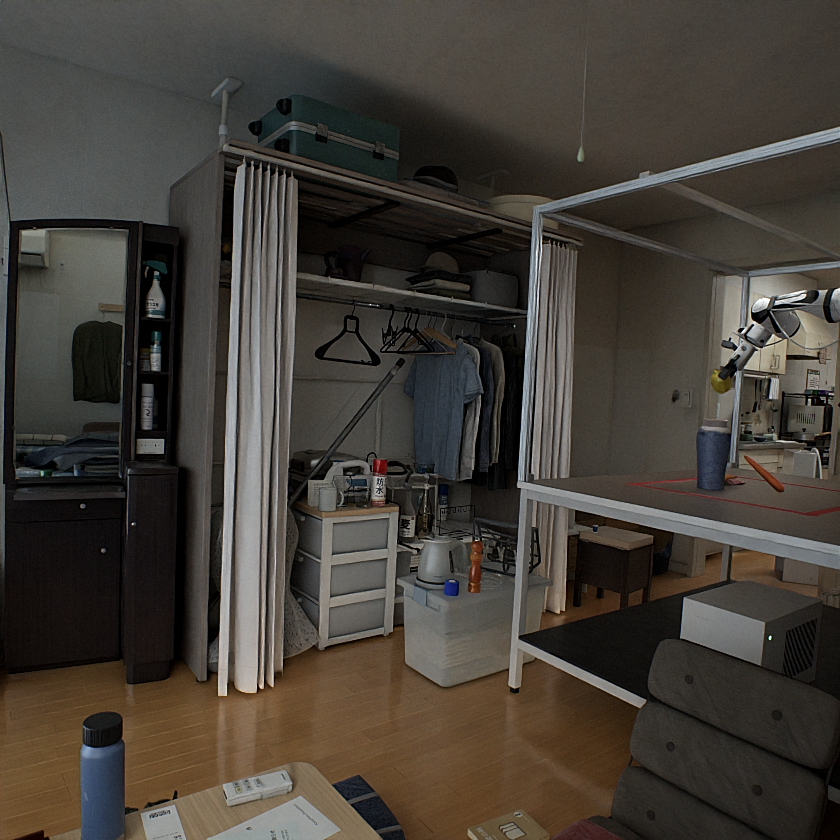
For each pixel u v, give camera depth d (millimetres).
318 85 2640
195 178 2477
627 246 4654
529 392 2382
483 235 3223
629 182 2023
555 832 1643
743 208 3961
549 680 2557
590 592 3754
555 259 3226
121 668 2450
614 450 4729
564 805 1758
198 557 2380
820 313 2082
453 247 3633
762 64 2259
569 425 3329
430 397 3384
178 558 2584
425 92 2659
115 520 2444
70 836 1003
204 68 2526
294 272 2362
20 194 2440
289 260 2349
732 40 2121
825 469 5833
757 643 1875
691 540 4170
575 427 4516
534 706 2332
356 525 2809
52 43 2354
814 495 2397
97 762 958
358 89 2661
